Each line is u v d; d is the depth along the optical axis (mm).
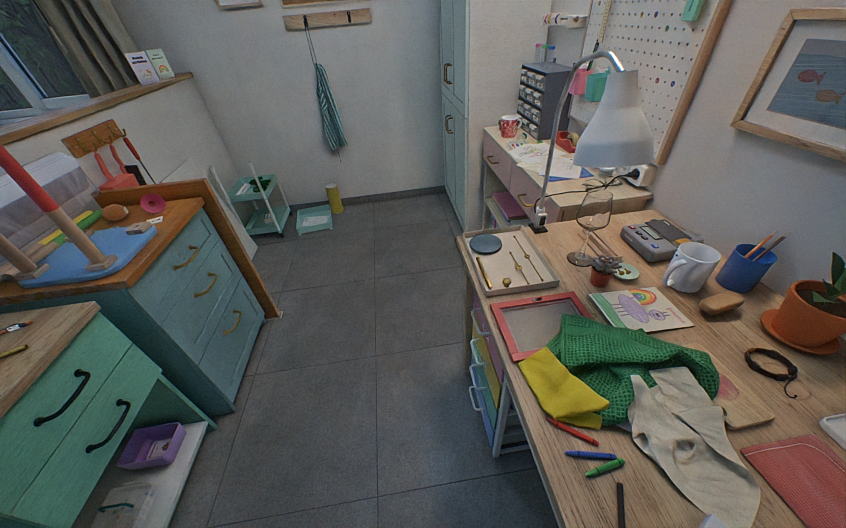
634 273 832
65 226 850
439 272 2066
